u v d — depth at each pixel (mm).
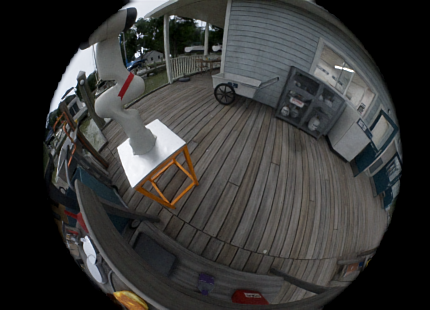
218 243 788
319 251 615
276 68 1649
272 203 1062
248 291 329
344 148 1400
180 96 2368
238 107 2162
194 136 1544
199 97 2343
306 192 1133
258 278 418
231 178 1198
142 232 522
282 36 967
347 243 492
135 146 443
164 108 1992
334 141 1605
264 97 2342
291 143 1661
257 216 962
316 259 556
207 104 2138
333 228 768
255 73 1969
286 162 1401
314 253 619
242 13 771
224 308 77
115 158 1168
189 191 1065
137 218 523
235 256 716
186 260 493
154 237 551
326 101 1265
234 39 1431
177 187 1074
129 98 281
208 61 3437
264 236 836
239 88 1833
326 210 955
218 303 98
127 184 986
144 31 7321
